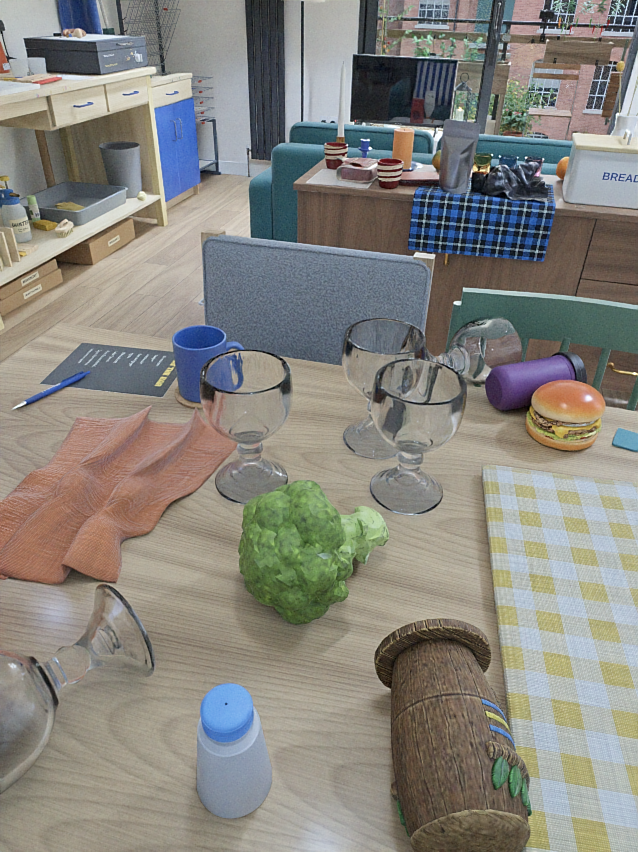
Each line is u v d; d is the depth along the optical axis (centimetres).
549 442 89.2
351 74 458.8
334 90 467.7
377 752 53.3
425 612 65.5
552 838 46.7
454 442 90.5
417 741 45.5
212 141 513.1
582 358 206.5
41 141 363.1
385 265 106.3
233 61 475.1
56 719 55.0
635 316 100.3
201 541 73.1
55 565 69.2
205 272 115.9
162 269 343.7
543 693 56.5
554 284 195.6
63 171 403.7
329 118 478.2
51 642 61.5
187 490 80.1
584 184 182.2
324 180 201.5
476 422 94.9
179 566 69.9
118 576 68.4
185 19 467.7
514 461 87.2
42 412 94.3
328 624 64.0
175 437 89.1
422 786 43.4
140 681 58.2
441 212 189.3
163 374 104.3
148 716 55.5
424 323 109.9
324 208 201.5
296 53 460.7
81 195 384.1
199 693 57.4
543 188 187.3
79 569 66.7
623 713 55.5
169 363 107.4
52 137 388.4
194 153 448.8
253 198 277.3
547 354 209.0
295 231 281.2
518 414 97.0
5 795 49.8
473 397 100.8
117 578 68.2
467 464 86.3
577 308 102.5
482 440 91.1
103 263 349.0
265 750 48.6
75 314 294.3
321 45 453.5
